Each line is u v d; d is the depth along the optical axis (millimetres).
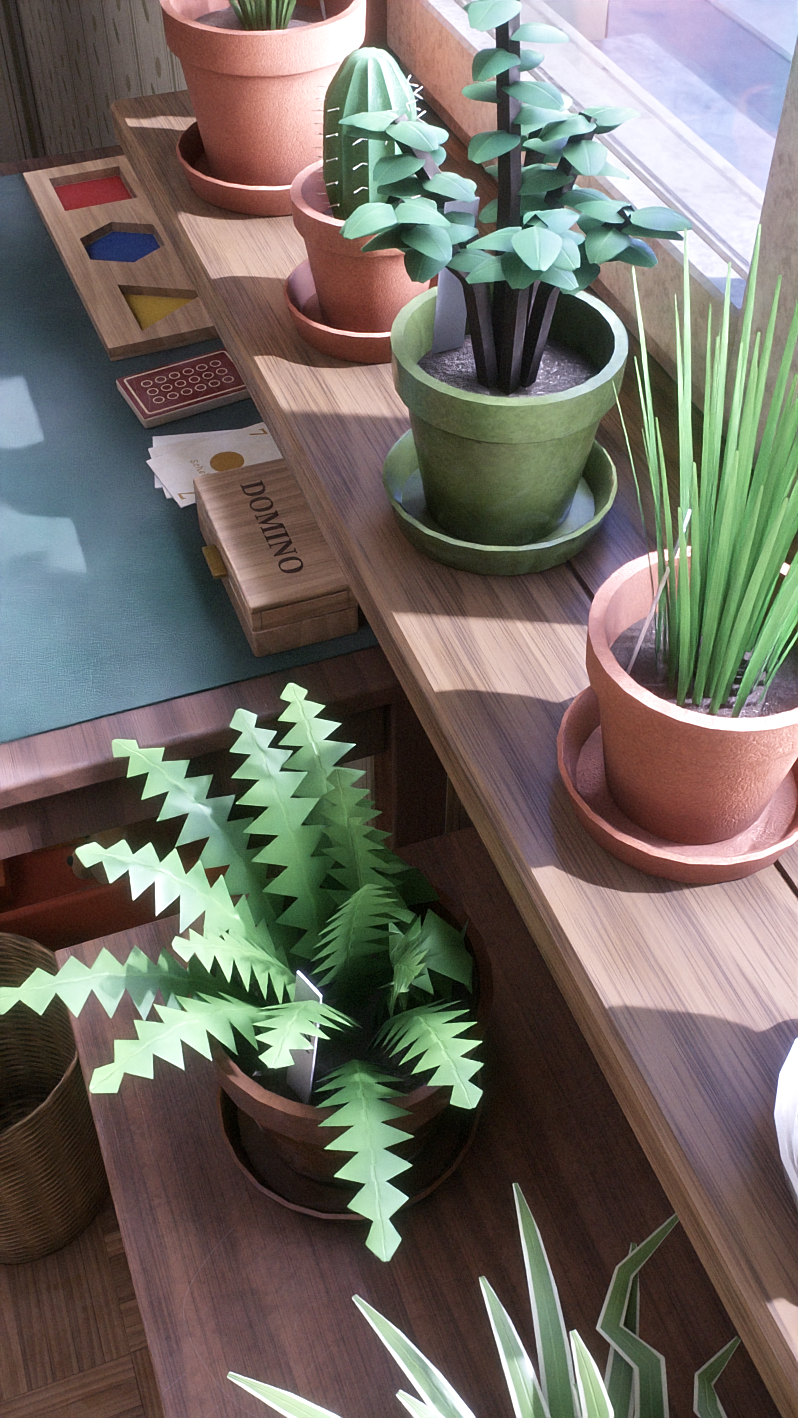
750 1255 452
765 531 490
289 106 873
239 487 868
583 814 555
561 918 541
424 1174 709
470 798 600
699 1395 504
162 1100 742
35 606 855
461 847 857
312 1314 666
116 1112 737
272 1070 640
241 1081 610
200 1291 673
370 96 716
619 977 523
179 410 982
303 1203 698
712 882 550
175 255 1121
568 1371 505
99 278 1096
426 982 602
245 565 818
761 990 520
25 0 2223
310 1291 673
